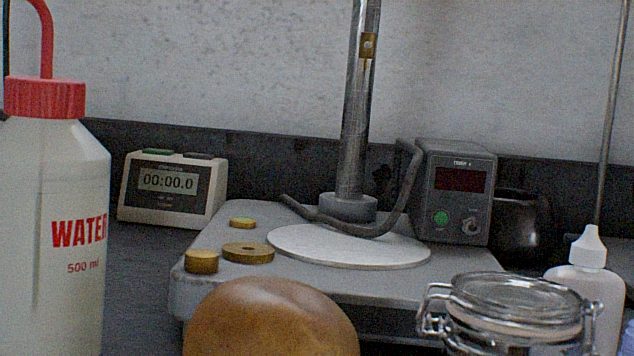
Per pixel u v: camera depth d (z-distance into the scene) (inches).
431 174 24.90
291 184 36.63
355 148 27.37
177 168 32.15
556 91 36.75
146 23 36.99
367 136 27.56
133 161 32.40
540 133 37.07
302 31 36.77
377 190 36.52
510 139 37.16
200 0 36.74
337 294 19.14
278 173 36.58
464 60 36.70
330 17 36.63
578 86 36.68
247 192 36.76
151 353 19.10
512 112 36.97
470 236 25.15
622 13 31.30
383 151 36.24
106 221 17.82
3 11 35.00
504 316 14.69
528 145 37.17
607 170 35.99
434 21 36.48
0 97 37.76
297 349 14.53
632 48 36.33
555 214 36.38
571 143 37.08
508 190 33.61
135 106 37.59
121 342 19.62
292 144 36.35
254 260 20.99
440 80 36.87
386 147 36.22
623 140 36.97
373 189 36.52
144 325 20.92
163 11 36.87
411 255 22.75
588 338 18.69
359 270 21.26
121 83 37.45
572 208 36.31
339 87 37.10
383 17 36.54
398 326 19.14
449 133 37.23
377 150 36.25
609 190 36.12
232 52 37.04
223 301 15.45
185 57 37.15
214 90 37.34
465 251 24.52
